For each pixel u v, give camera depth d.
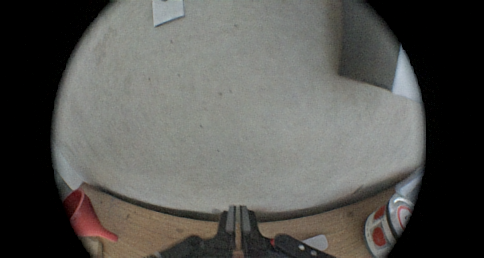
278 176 0.128
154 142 0.106
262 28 0.053
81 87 0.063
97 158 0.137
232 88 0.077
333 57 0.058
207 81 0.074
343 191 0.160
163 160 0.120
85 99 0.072
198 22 0.051
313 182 0.137
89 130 0.099
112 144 0.112
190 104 0.084
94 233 0.071
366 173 0.133
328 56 0.058
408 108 0.061
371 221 0.100
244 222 0.075
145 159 0.122
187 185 0.146
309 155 0.109
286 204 0.172
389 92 0.060
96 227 0.078
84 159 0.151
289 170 0.122
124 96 0.077
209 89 0.077
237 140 0.101
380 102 0.068
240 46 0.061
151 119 0.091
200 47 0.061
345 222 0.134
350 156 0.110
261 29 0.054
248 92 0.078
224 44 0.060
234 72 0.071
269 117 0.088
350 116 0.082
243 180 0.133
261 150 0.107
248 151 0.108
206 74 0.071
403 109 0.065
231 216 0.082
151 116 0.089
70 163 0.199
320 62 0.061
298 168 0.120
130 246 0.111
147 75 0.069
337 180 0.138
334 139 0.097
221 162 0.117
